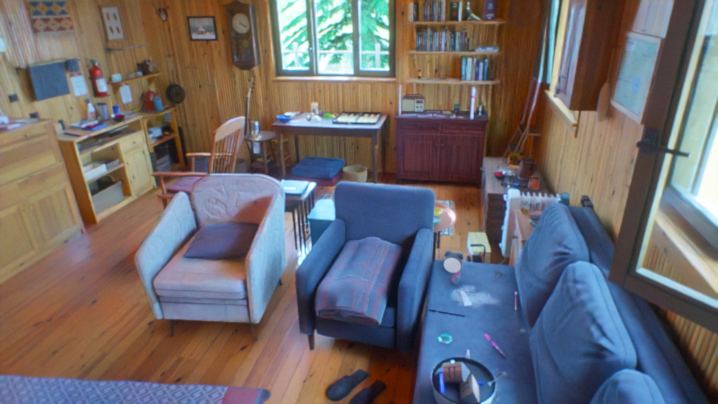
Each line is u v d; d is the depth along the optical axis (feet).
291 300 10.759
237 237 9.504
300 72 17.806
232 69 18.182
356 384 8.323
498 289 8.691
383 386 8.249
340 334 8.772
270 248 9.496
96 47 15.916
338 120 16.607
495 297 8.463
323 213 12.373
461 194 16.366
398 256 9.399
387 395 8.121
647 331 5.398
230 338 9.579
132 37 17.624
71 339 9.646
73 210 13.654
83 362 9.017
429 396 6.375
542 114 15.429
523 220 10.159
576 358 5.610
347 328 8.667
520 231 9.686
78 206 14.604
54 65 14.051
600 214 8.744
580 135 10.532
